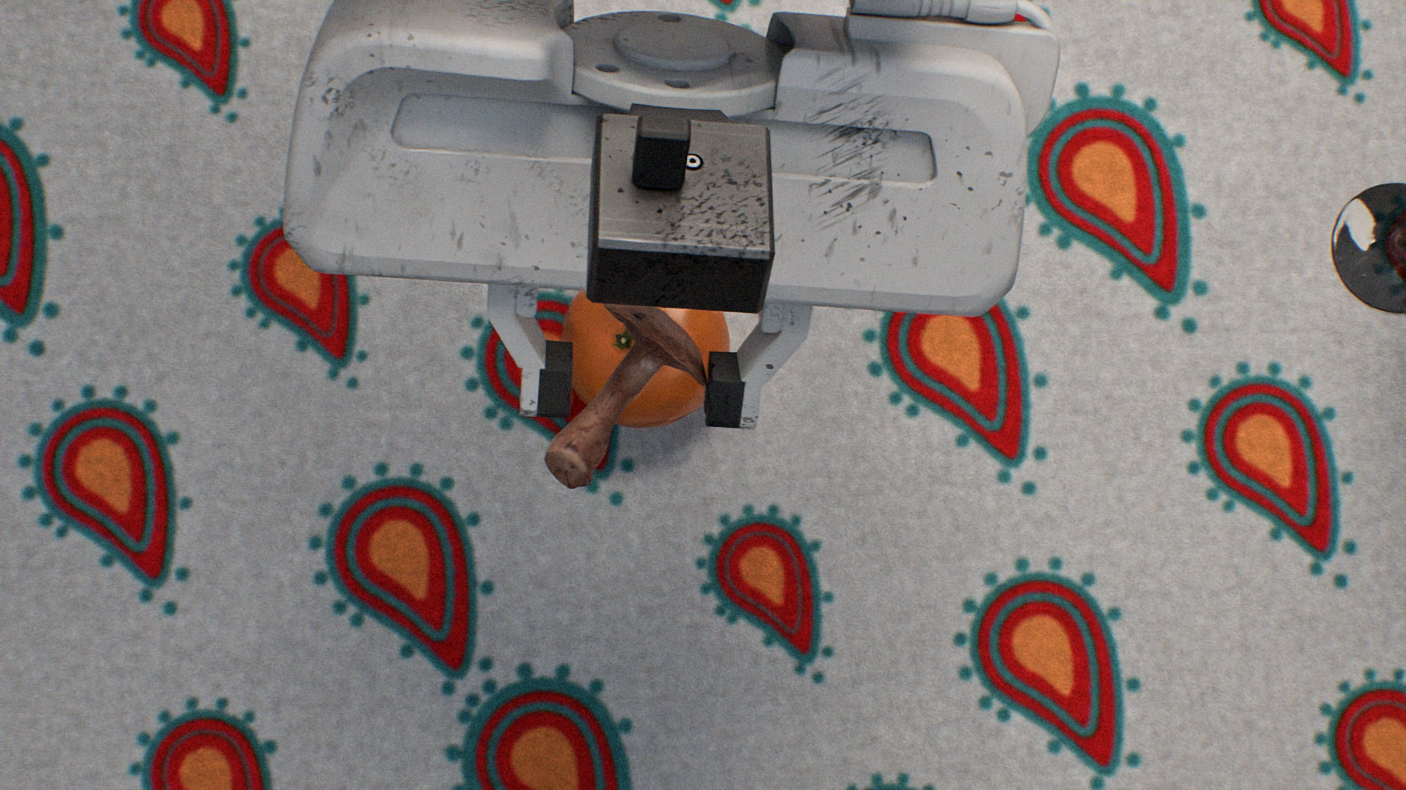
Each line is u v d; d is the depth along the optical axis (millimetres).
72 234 822
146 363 815
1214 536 814
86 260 821
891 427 818
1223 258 832
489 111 494
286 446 811
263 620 800
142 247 822
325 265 511
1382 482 819
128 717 794
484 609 803
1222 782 800
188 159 828
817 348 822
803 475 814
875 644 805
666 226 434
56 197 824
